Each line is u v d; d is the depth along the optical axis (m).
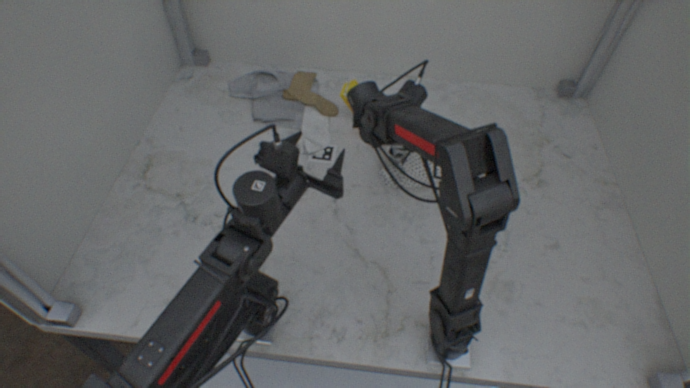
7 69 0.732
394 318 0.872
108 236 0.979
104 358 1.023
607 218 1.036
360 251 0.967
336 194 0.714
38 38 0.792
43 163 0.834
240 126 1.210
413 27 1.238
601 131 1.206
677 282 0.864
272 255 0.956
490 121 1.243
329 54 1.337
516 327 0.865
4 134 0.739
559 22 1.180
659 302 0.904
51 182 0.860
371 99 0.790
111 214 1.017
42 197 0.840
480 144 0.557
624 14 1.113
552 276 0.937
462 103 1.290
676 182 0.894
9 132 0.749
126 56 1.073
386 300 0.895
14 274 0.739
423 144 0.619
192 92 1.298
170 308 0.585
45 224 0.855
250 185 0.626
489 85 1.346
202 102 1.271
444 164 0.547
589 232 1.010
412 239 0.989
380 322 0.866
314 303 0.888
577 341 0.849
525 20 1.186
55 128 0.856
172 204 1.038
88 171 0.970
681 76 0.910
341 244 0.977
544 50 1.248
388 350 0.832
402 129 0.667
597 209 1.053
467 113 1.262
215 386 1.356
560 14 1.163
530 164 1.141
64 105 0.875
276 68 1.379
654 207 0.954
